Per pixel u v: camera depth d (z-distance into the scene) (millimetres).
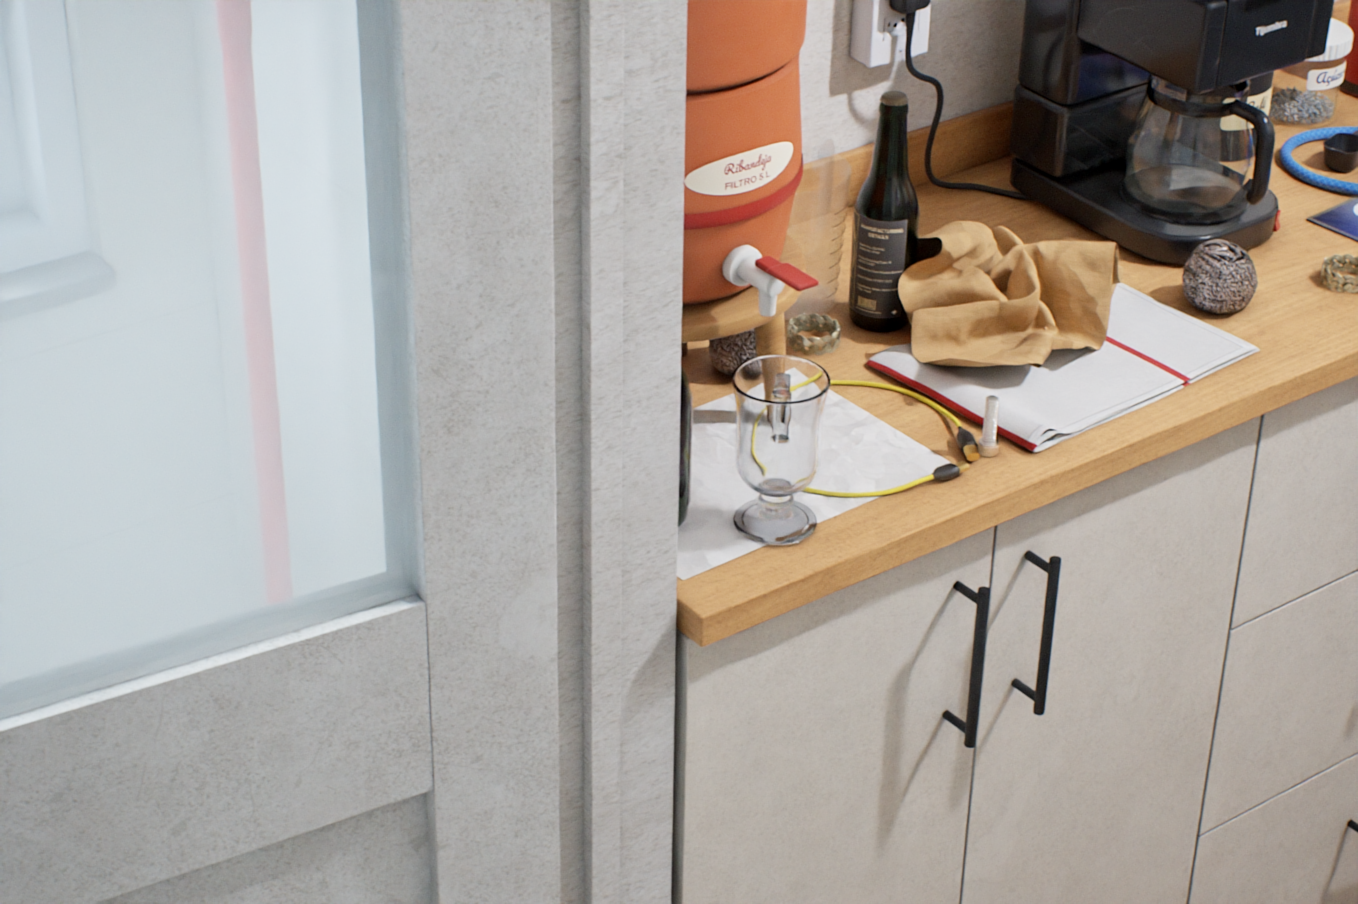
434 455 1793
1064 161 2641
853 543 2143
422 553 1831
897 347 2401
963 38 2696
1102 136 2658
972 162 2766
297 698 1832
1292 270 2577
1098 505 2334
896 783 2335
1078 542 2340
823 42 2580
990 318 2385
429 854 1987
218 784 1832
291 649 1809
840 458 2257
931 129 2657
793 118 2137
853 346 2431
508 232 1737
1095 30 2536
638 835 2158
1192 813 2665
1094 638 2422
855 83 2631
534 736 1967
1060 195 2650
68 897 1811
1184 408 2341
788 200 2170
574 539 1961
